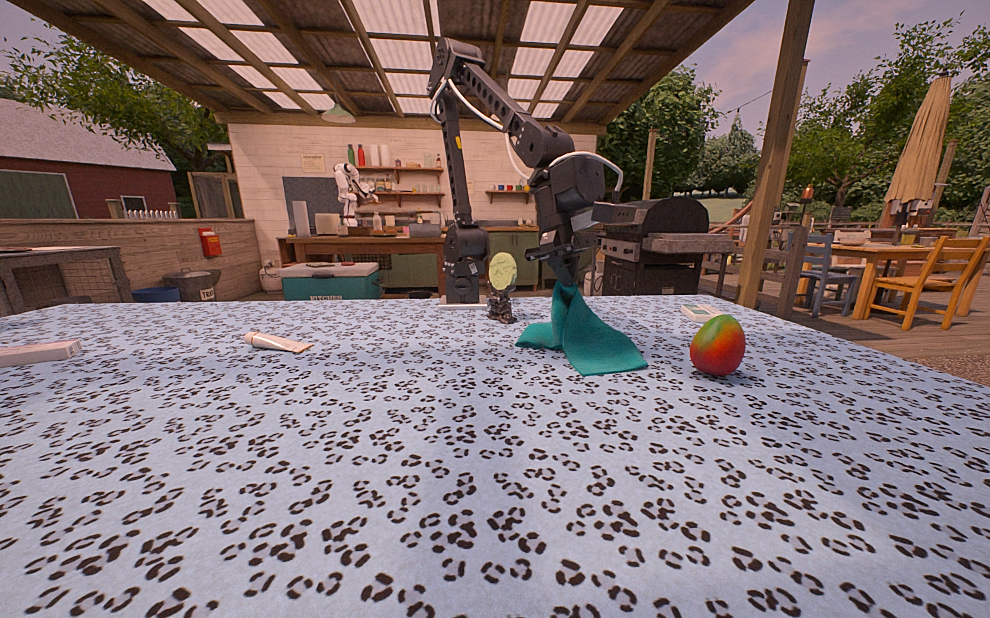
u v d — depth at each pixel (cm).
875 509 27.9
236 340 66.0
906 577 22.6
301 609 20.6
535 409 42.4
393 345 63.6
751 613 20.5
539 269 533.6
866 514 27.4
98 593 21.5
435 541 25.0
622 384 48.9
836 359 57.9
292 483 30.4
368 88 431.7
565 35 308.0
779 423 39.6
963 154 3566.1
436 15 296.5
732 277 645.8
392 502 28.4
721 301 98.7
